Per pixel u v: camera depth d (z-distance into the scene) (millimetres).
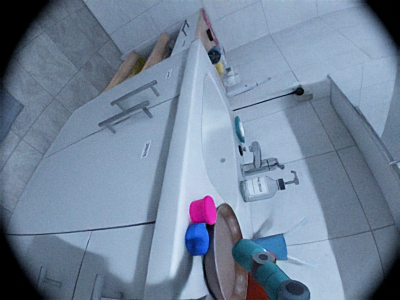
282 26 1401
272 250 495
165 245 228
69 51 1080
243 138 870
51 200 460
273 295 127
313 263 484
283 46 1258
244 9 1325
